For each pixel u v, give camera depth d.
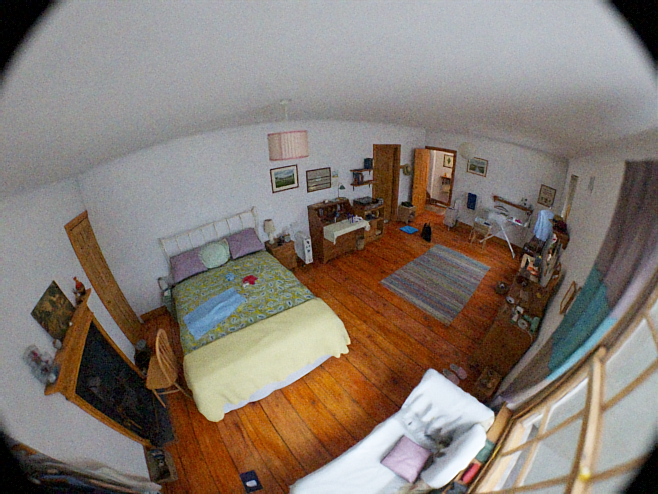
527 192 3.631
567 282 1.148
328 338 2.089
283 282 2.573
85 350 1.028
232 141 2.744
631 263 0.240
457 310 2.959
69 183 1.264
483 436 0.868
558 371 0.506
